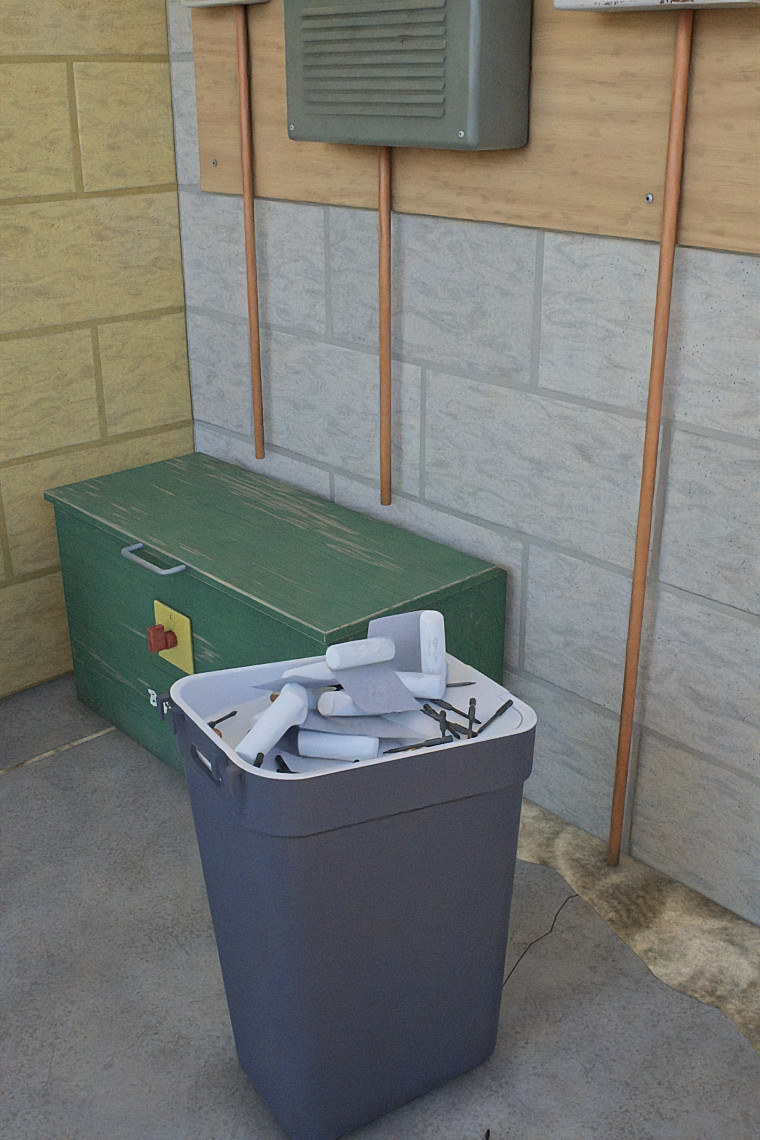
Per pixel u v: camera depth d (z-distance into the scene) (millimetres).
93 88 1976
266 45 1827
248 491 2023
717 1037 1415
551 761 1820
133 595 1911
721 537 1470
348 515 1910
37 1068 1375
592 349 1541
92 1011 1463
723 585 1488
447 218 1672
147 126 2066
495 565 1713
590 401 1570
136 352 2191
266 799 1031
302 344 1998
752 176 1284
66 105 1954
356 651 1182
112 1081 1358
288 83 1650
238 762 1037
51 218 1997
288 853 1064
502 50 1416
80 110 1972
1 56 1856
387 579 1669
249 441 2200
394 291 1794
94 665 2103
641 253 1443
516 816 1225
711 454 1448
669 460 1498
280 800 1030
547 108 1464
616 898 1661
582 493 1623
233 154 1966
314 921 1111
